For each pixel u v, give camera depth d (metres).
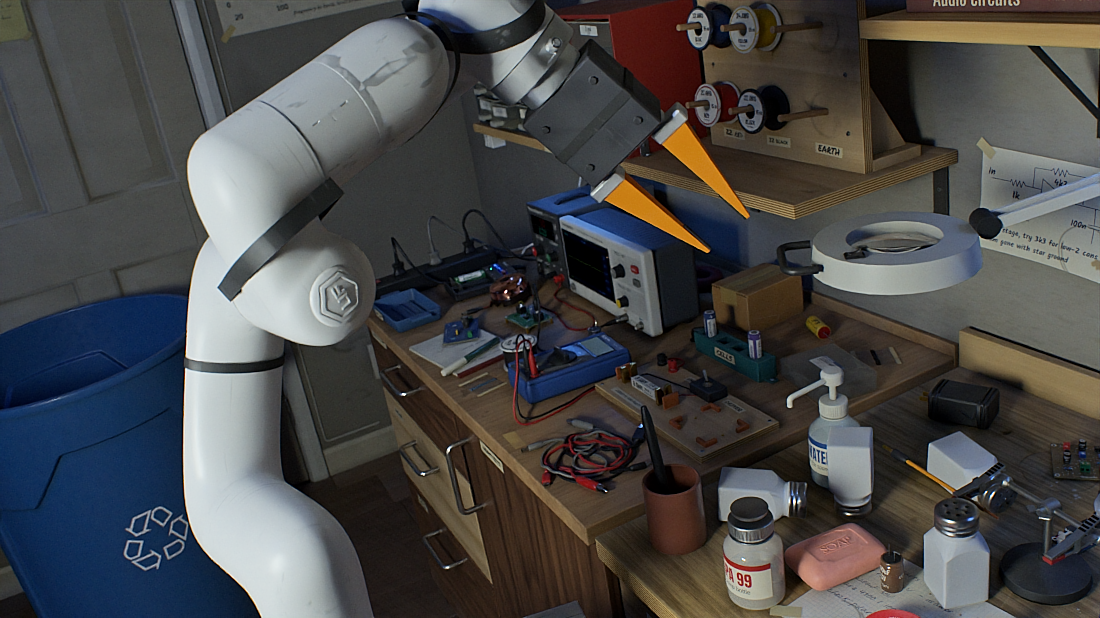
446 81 0.651
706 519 1.055
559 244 1.759
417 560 2.403
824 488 1.071
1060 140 1.063
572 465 1.206
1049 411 1.134
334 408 2.841
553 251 1.783
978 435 1.115
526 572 1.428
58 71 2.282
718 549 1.002
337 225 2.700
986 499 0.961
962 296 1.270
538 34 0.680
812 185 1.158
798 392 1.014
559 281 1.786
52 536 1.890
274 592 0.633
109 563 1.932
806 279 1.569
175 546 2.002
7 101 2.249
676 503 0.977
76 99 2.313
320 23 2.532
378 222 2.753
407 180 2.760
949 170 1.225
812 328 1.433
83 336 2.323
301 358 2.746
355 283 0.620
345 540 0.664
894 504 1.021
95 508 1.884
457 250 2.891
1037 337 1.176
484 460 1.445
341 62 0.609
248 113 0.582
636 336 1.549
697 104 1.333
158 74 2.382
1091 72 1.002
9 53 2.215
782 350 1.413
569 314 1.685
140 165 2.422
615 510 1.101
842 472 0.984
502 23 0.670
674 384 1.345
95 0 2.275
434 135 2.762
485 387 1.465
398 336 1.722
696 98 1.364
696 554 1.000
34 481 1.820
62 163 2.333
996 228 0.833
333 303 0.610
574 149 0.729
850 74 1.133
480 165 2.790
